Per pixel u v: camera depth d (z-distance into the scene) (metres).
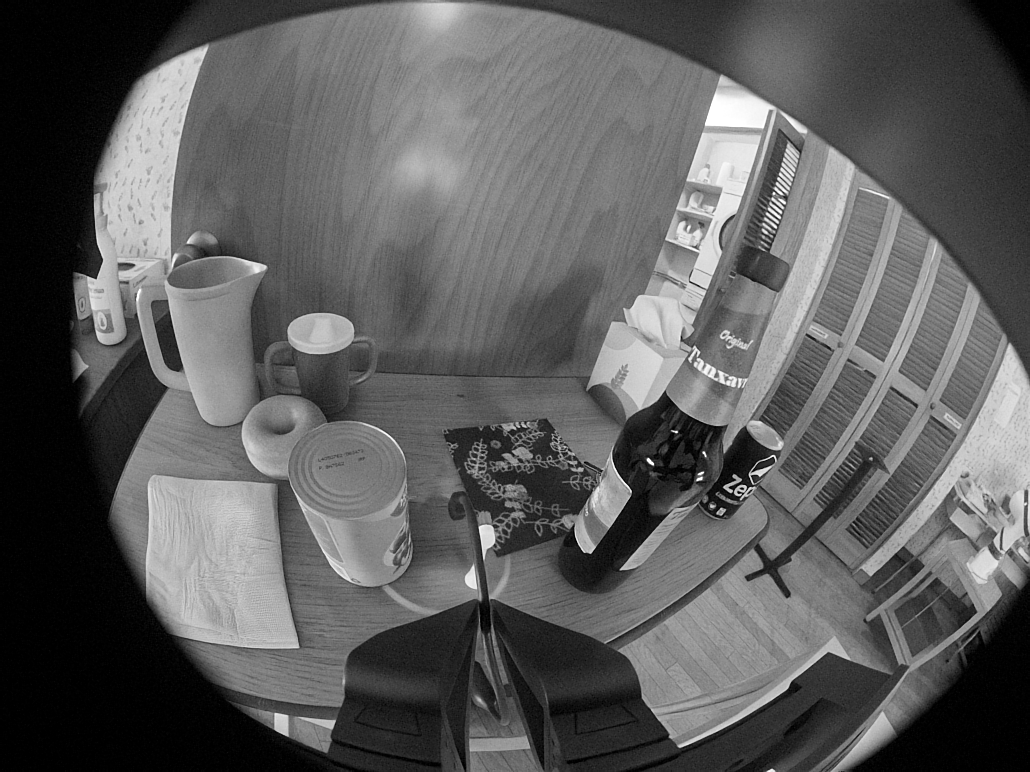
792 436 1.517
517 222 0.471
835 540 1.134
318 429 0.147
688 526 0.302
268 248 0.253
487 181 0.409
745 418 1.770
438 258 0.420
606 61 0.405
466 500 0.126
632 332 0.463
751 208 1.317
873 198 1.147
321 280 0.321
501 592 0.182
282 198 0.242
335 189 0.285
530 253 0.513
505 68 0.332
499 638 0.071
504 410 0.403
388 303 0.400
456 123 0.340
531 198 0.465
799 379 1.537
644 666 0.588
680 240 2.852
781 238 1.261
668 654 0.635
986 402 0.564
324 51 0.181
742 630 0.725
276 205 0.240
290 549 0.127
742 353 0.140
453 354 0.509
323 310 0.338
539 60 0.350
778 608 0.814
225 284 0.144
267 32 0.112
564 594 0.196
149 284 0.081
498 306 0.523
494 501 0.263
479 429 0.349
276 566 0.105
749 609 0.819
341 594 0.123
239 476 0.142
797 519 1.390
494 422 0.373
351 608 0.118
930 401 0.865
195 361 0.129
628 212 0.600
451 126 0.338
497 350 0.564
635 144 0.528
